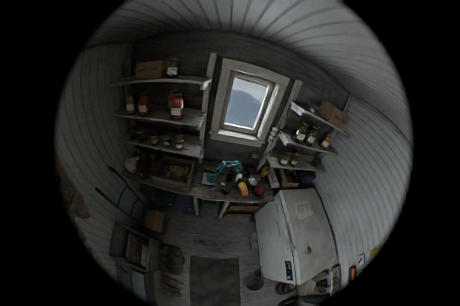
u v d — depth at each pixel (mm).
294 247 575
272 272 615
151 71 467
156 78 506
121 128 743
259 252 1040
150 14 137
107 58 241
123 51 371
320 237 624
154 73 481
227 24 412
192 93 840
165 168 990
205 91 754
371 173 452
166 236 1035
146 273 314
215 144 1178
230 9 232
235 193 1029
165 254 791
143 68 436
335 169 982
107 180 541
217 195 969
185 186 863
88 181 283
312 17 123
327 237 604
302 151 1288
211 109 942
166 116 701
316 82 752
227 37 567
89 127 309
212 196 948
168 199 1134
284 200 990
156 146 817
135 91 736
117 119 658
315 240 606
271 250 849
